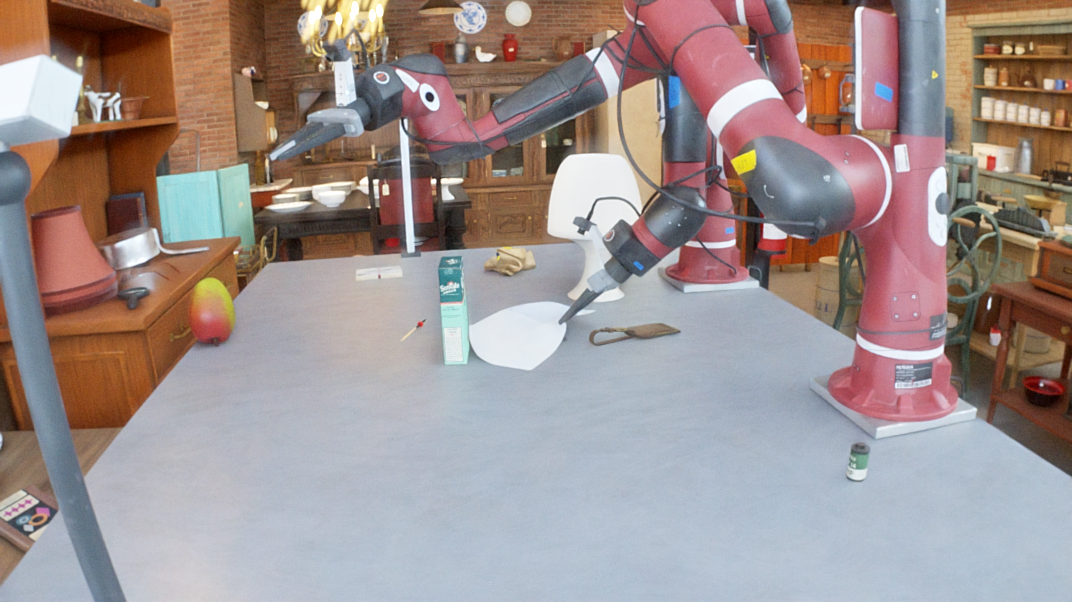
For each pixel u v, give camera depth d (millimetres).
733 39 906
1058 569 572
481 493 816
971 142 5218
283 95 6035
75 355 1370
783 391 1069
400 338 1370
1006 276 4704
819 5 6695
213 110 4689
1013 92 4819
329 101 6093
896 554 647
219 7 4490
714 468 853
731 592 621
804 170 821
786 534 705
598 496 803
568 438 948
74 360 1374
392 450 922
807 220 834
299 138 994
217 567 659
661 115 1307
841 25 6801
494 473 861
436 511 778
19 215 253
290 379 1170
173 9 4416
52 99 230
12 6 1142
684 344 1295
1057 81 4185
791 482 807
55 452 278
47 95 227
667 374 1157
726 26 918
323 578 654
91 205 1946
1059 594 538
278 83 5997
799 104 1335
